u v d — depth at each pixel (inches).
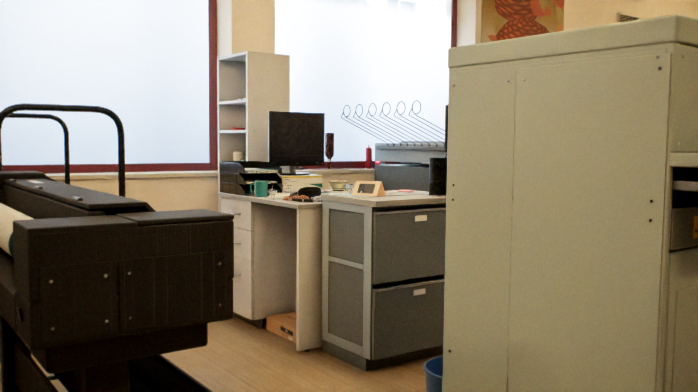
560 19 276.80
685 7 332.41
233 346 147.12
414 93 248.08
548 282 67.05
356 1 230.05
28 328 54.41
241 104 188.01
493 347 73.31
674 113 56.46
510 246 70.82
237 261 164.23
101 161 184.52
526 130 68.50
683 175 67.02
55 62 175.89
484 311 74.17
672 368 59.22
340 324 138.29
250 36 196.43
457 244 77.12
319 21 222.01
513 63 69.65
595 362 63.07
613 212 60.94
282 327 154.48
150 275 58.97
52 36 175.01
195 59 198.10
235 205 163.87
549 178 66.45
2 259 77.09
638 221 59.00
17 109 106.17
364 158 236.84
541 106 66.88
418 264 134.79
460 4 255.01
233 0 192.52
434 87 253.60
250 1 195.63
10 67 169.83
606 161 61.30
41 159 175.61
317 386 123.59
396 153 214.53
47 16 173.97
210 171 197.26
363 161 235.68
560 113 65.10
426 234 135.47
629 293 59.98
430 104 253.04
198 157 200.84
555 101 65.51
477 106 73.78
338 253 137.84
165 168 194.36
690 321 60.29
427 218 135.31
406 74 245.21
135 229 58.03
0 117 104.89
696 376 61.66
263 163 171.63
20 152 172.58
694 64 57.76
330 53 225.42
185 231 60.69
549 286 66.98
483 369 74.63
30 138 173.71
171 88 194.51
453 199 77.32
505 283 71.57
